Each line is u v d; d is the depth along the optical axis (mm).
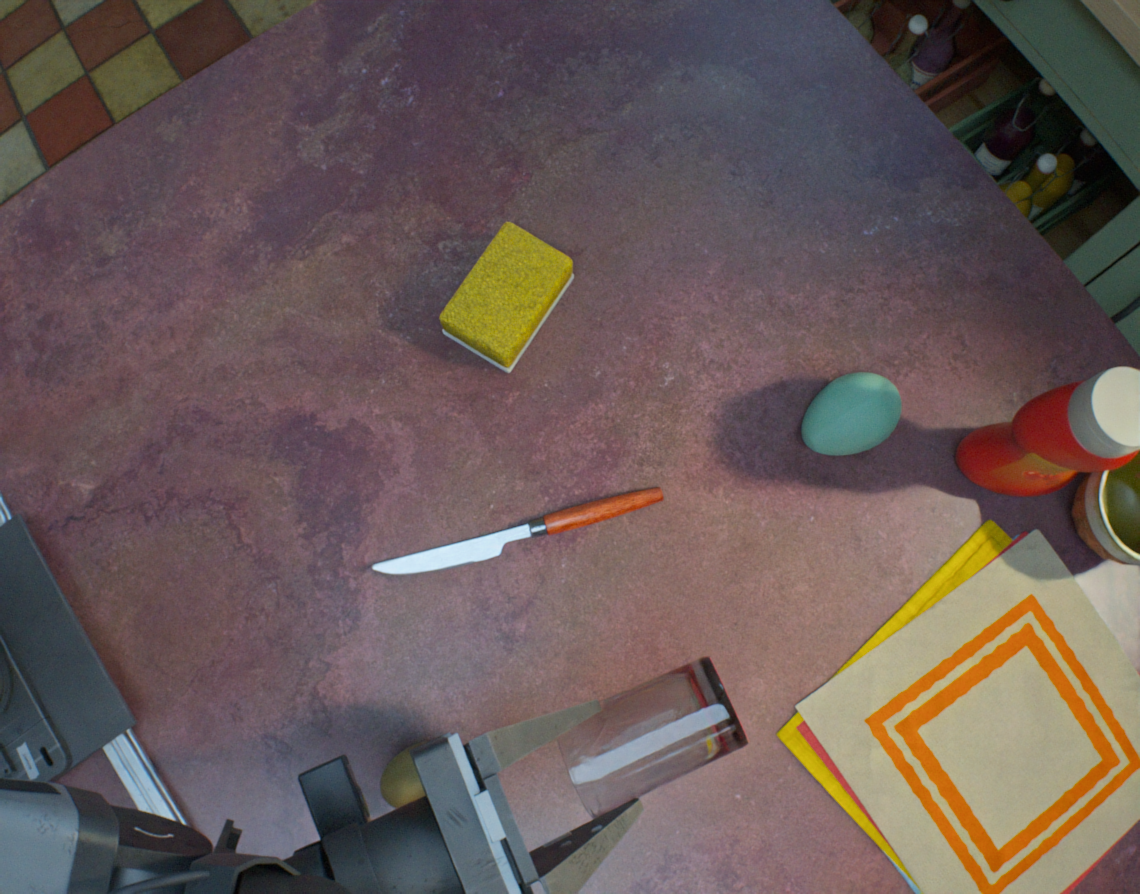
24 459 719
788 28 815
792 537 711
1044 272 764
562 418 731
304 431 727
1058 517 717
